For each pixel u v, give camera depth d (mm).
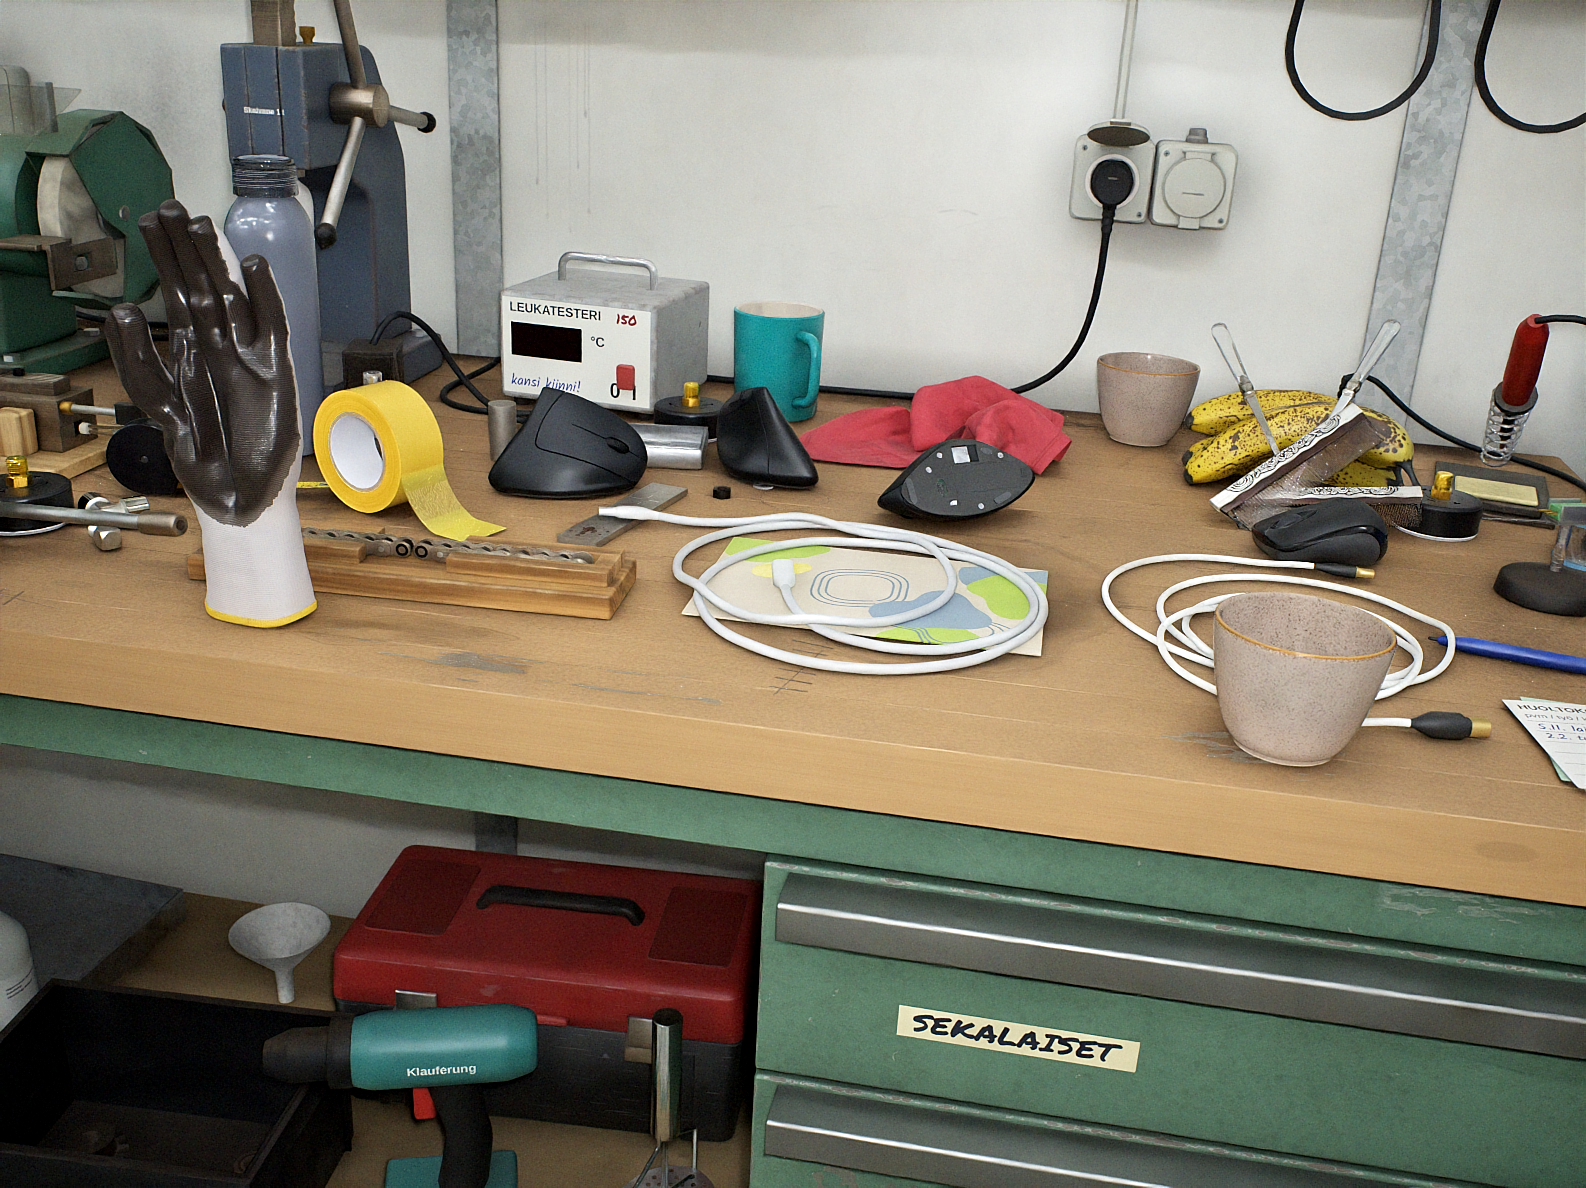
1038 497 1178
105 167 1291
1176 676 871
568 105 1438
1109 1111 869
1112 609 951
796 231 1441
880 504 1092
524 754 817
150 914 1745
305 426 1168
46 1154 1202
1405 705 849
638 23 1399
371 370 1128
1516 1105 820
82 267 1256
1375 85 1305
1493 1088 819
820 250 1444
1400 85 1302
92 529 975
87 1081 1443
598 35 1409
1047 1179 853
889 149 1399
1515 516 1182
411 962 1409
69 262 1246
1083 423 1398
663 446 1235
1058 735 792
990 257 1417
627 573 940
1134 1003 840
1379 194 1336
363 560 934
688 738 795
